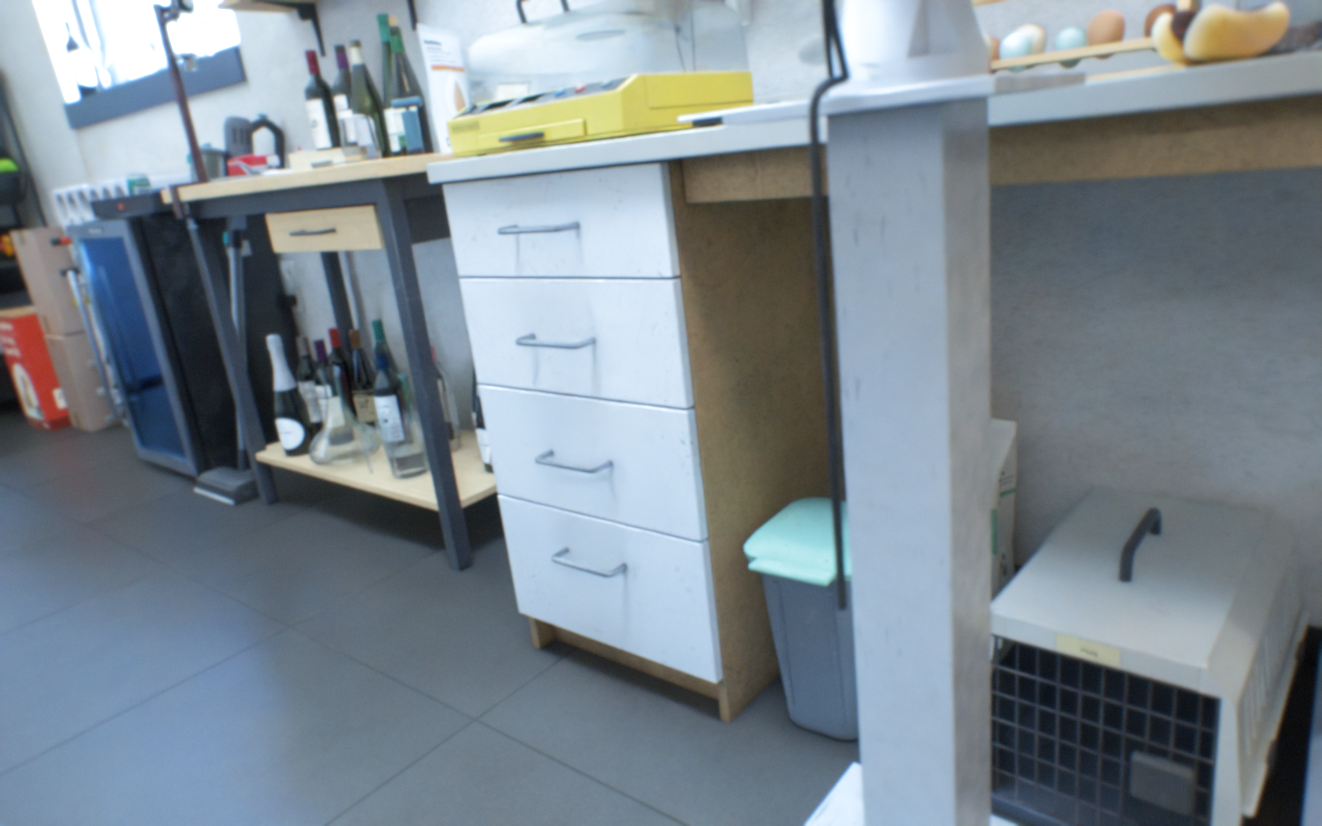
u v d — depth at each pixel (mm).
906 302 722
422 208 1889
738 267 1261
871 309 744
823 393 1493
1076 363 1423
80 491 2884
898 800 887
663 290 1166
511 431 1463
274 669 1677
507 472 1504
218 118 2915
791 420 1420
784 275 1360
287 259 2905
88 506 2728
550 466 1426
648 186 1130
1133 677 1354
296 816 1279
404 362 2649
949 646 795
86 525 2568
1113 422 1414
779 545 1230
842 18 704
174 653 1780
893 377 750
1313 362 1223
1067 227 1371
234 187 2054
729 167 1092
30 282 3552
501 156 1255
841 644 1225
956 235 703
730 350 1267
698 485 1242
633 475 1309
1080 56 1130
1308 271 1196
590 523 1405
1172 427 1361
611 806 1225
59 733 1556
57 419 3731
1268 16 779
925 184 683
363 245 1858
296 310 2947
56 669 1775
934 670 813
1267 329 1245
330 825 1253
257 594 1996
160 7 2172
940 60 654
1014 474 1438
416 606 1855
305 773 1370
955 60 657
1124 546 1088
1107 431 1424
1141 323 1345
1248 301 1249
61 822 1330
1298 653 1159
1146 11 1223
